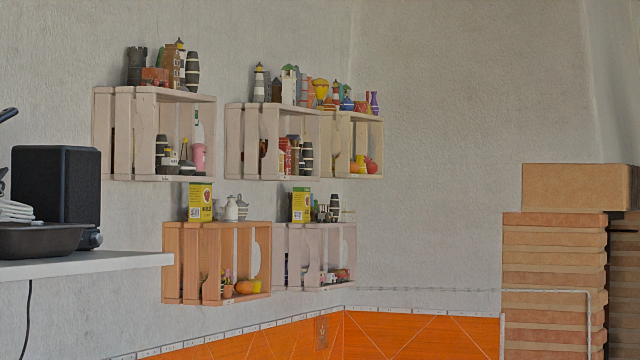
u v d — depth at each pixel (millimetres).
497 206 3453
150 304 2562
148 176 2295
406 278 3543
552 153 3405
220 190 2860
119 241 2444
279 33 3165
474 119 3500
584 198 3371
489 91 3494
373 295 3577
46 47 2201
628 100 4073
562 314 3387
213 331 2836
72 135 2283
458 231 3491
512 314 3434
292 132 3096
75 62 2289
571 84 3415
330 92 3506
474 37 3534
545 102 3435
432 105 3548
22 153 1764
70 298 2283
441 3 3579
